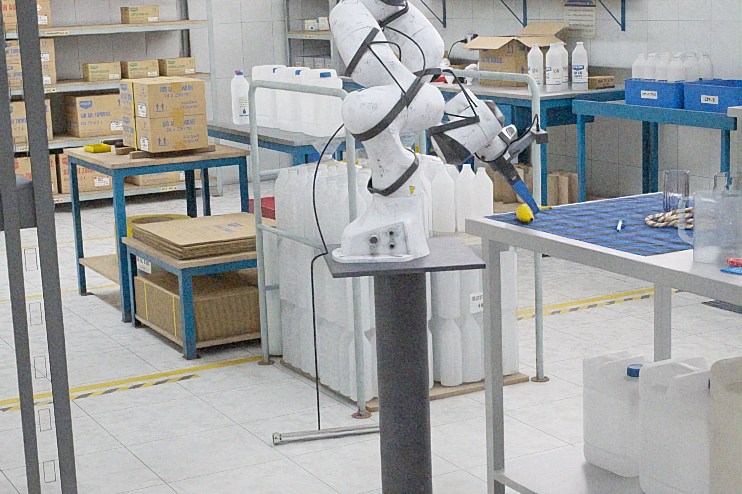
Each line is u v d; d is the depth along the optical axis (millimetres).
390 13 3254
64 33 9059
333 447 4378
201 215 8971
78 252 6726
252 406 4839
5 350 5737
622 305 6101
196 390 5059
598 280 6617
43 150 972
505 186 7721
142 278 5952
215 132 6702
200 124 6161
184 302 5431
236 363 5396
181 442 4483
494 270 3457
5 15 8901
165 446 4450
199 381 5173
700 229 3154
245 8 10185
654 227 3234
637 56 6801
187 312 5443
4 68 951
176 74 9515
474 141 3258
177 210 9213
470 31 8901
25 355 988
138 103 6147
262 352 5375
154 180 9536
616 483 3428
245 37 10219
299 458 4288
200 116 6156
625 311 5991
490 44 7675
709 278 2683
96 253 7800
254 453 4350
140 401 4950
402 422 3172
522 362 5260
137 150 6332
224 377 5214
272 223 5836
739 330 5603
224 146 6479
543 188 7141
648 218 3296
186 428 4625
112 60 9766
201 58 10080
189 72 9564
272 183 10305
